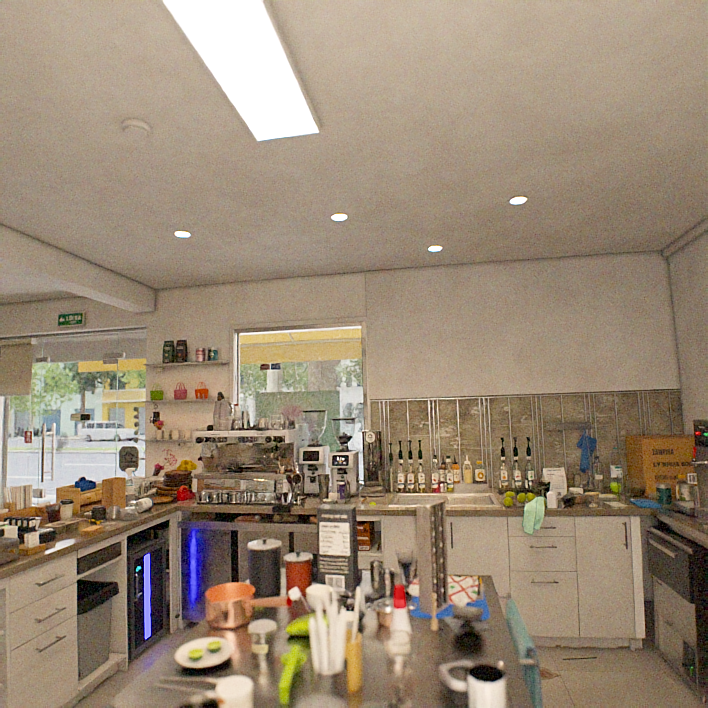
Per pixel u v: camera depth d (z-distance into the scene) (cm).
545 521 291.7
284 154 219.0
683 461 314.6
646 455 321.0
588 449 357.5
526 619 287.7
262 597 170.0
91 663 249.8
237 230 310.4
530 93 177.8
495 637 134.4
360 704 104.8
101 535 256.4
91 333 470.5
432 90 175.9
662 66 161.4
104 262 364.7
